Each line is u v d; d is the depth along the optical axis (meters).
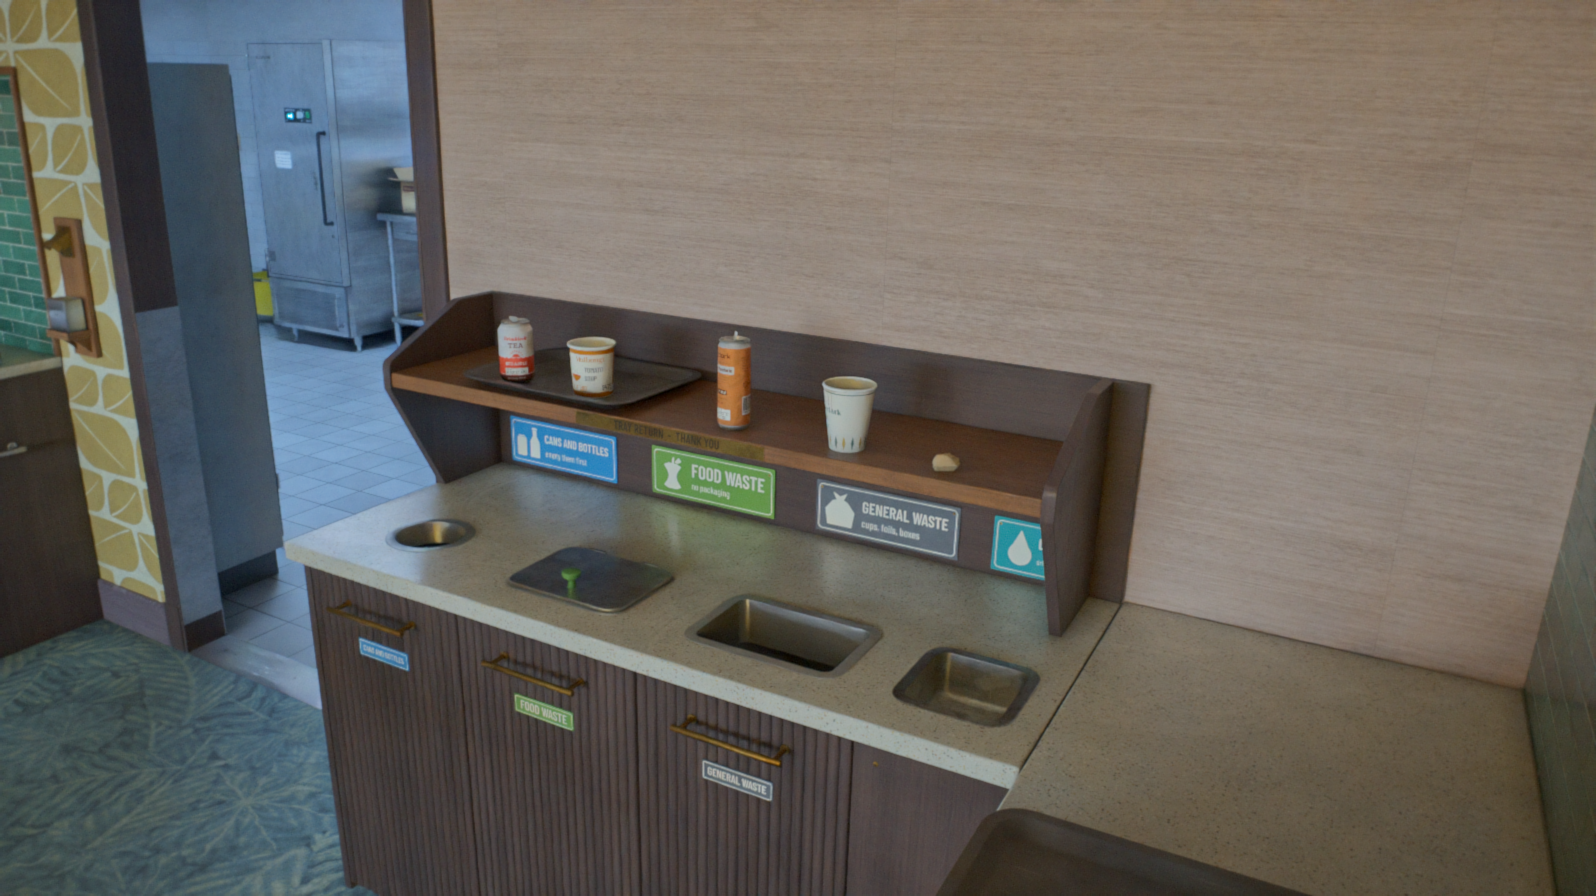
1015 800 1.415
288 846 2.640
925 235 1.987
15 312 3.489
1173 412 1.861
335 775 2.304
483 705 2.017
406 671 2.103
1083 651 1.800
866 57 1.952
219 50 8.280
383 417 5.993
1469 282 1.606
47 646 3.506
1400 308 1.658
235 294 3.730
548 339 2.435
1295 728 1.591
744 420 1.945
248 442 3.873
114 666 3.406
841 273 2.085
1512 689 1.709
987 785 1.551
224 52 8.259
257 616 3.761
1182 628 1.886
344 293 7.127
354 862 2.362
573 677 1.886
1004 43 1.834
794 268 2.129
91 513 3.596
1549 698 1.503
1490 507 1.669
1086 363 1.910
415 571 2.014
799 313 2.149
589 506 2.348
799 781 1.710
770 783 1.736
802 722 1.633
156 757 2.961
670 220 2.233
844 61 1.973
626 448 2.411
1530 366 1.596
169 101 3.407
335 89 6.797
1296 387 1.758
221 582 3.878
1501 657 1.714
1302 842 1.343
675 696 1.789
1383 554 1.760
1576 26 1.465
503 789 2.053
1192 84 1.715
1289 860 1.311
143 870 2.533
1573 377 1.573
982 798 1.560
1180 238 1.784
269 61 6.914
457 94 2.408
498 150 2.394
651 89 2.175
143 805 2.762
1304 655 1.804
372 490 4.940
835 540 2.212
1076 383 1.905
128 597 3.589
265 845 2.640
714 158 2.149
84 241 3.221
